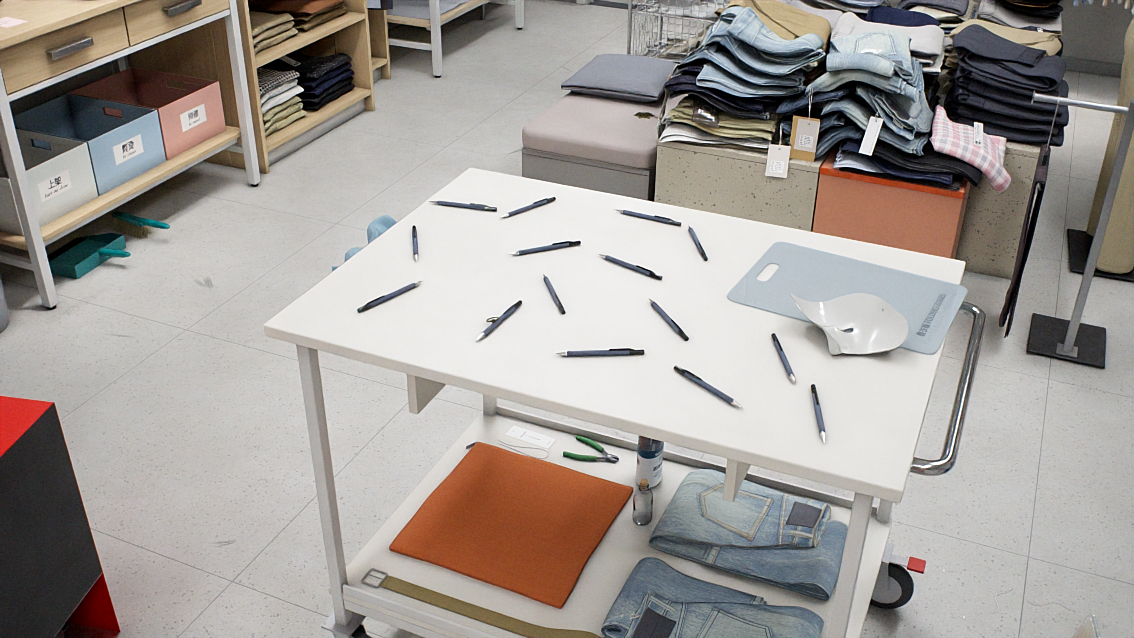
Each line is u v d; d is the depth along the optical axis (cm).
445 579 208.7
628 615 196.1
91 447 279.9
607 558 214.2
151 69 428.7
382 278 188.2
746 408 156.7
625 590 202.0
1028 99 343.3
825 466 145.5
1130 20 536.6
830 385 161.9
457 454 241.7
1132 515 261.7
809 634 193.0
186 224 391.3
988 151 319.4
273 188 418.5
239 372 310.5
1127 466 278.0
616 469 237.9
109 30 335.1
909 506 264.2
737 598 202.7
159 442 282.2
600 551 215.8
